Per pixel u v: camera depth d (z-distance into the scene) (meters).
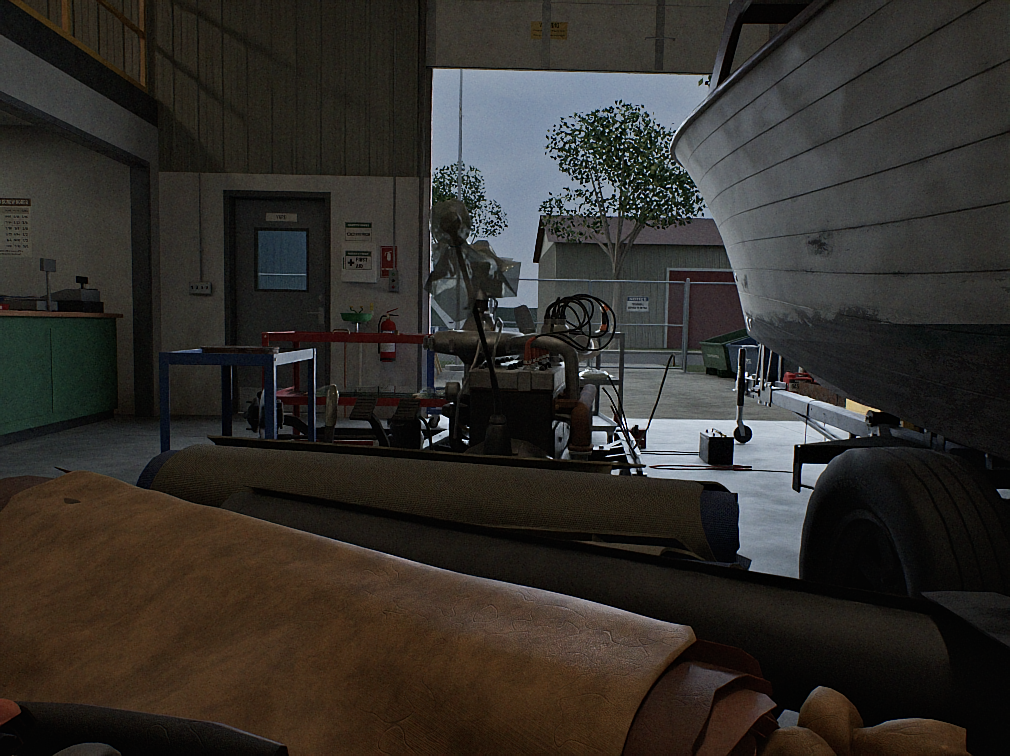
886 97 1.791
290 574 0.939
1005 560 1.375
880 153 1.847
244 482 1.683
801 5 3.546
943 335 1.677
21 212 7.398
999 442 1.532
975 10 1.446
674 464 5.324
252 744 0.587
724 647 0.702
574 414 2.176
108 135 6.409
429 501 1.554
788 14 3.569
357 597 0.866
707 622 0.857
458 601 0.827
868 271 2.000
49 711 0.625
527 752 0.643
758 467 5.268
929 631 0.762
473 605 0.813
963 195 1.534
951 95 1.539
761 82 2.577
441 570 0.907
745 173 2.947
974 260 1.523
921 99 1.649
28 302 6.142
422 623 0.794
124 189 7.402
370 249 7.366
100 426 6.655
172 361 2.944
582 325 2.529
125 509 1.228
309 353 3.560
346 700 0.747
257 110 7.394
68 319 6.349
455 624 0.781
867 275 2.009
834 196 2.145
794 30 2.244
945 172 1.587
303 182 7.428
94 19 7.281
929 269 1.694
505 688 0.685
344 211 7.457
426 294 7.535
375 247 7.366
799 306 2.628
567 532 1.369
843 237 2.125
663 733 0.605
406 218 7.473
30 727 0.610
